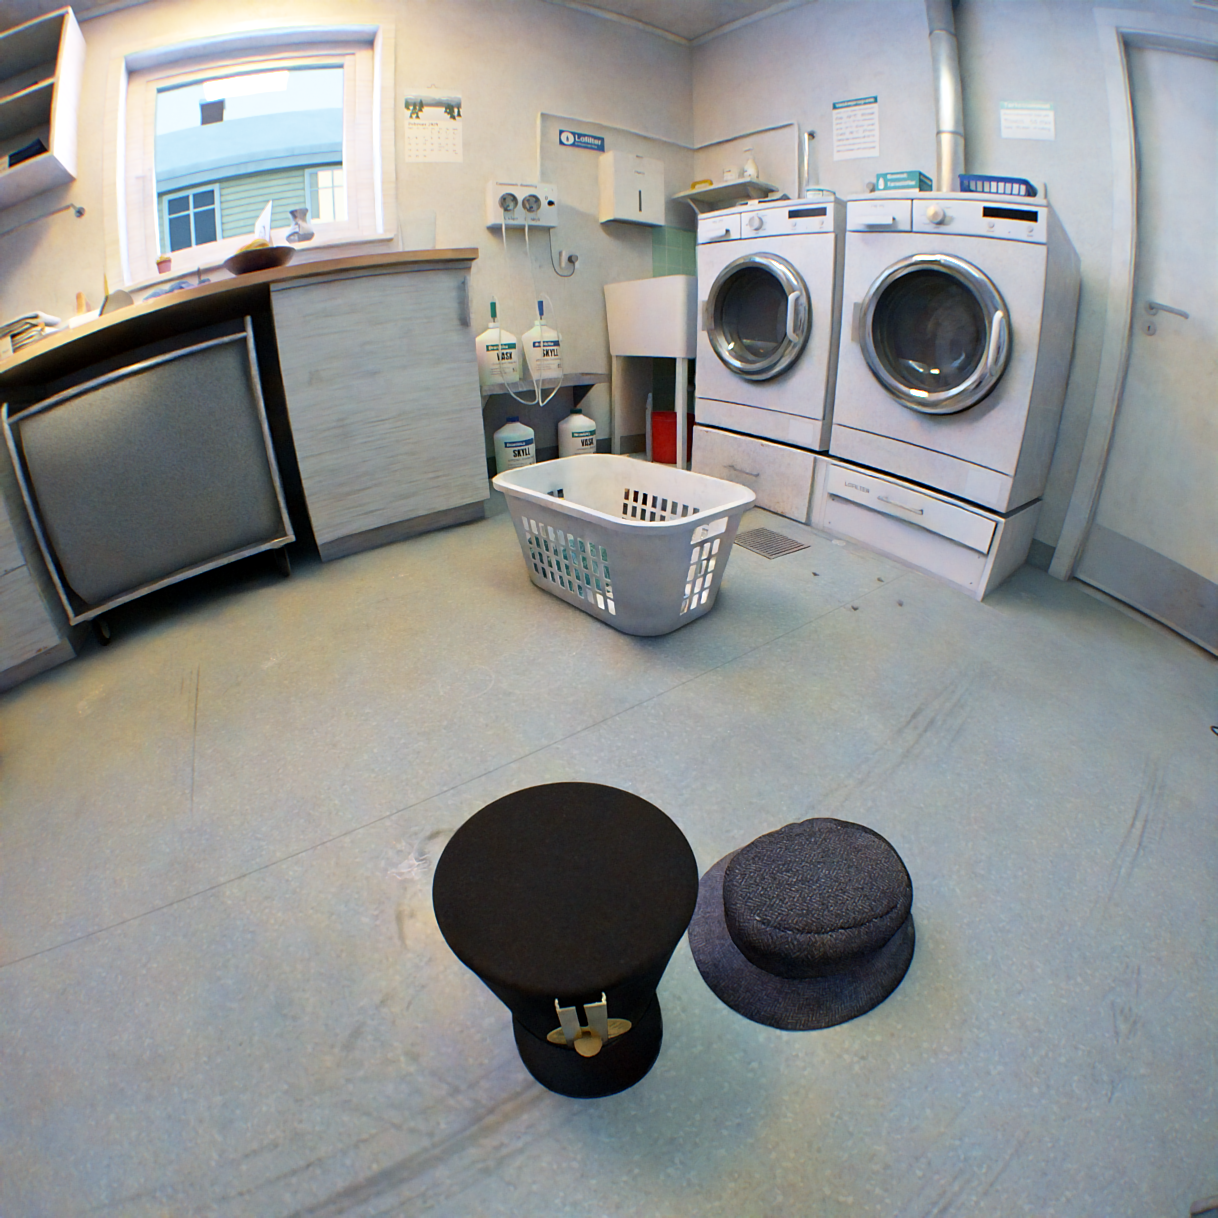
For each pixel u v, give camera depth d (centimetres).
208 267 111.8
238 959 48.3
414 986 48.9
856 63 101.4
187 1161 26.2
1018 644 104.2
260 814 68.2
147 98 65.0
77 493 89.3
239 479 118.5
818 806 69.7
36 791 64.9
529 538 127.9
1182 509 95.7
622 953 32.4
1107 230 74.3
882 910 44.2
